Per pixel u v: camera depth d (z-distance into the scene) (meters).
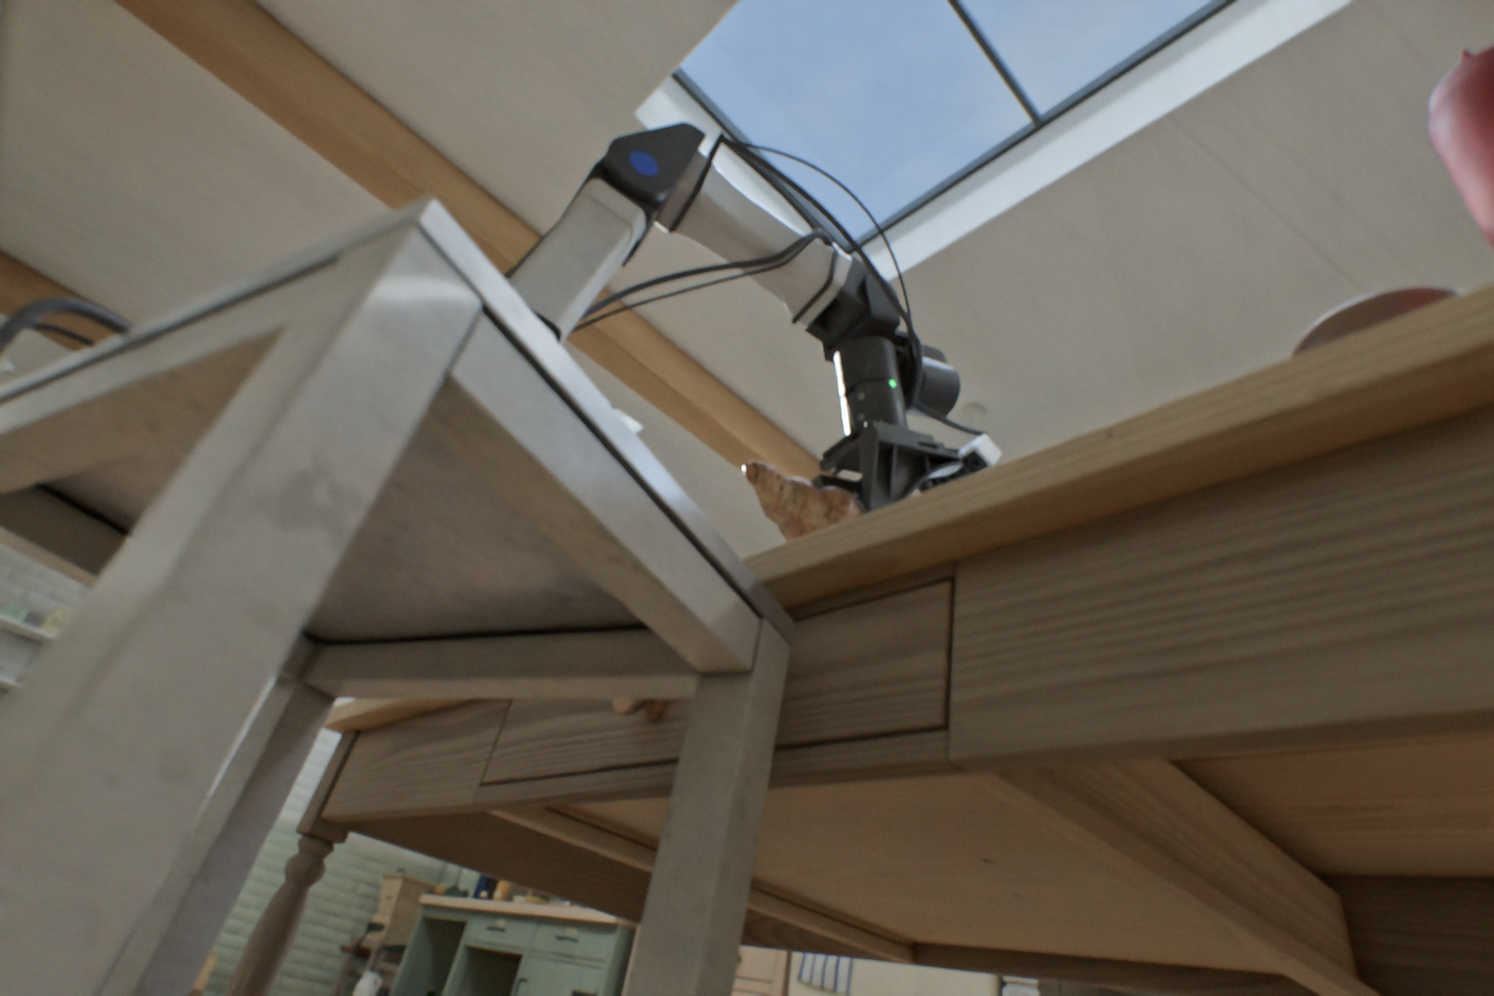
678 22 2.031
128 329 0.370
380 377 0.240
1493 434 0.286
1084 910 0.691
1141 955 0.807
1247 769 0.600
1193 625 0.328
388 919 5.071
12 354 3.965
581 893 1.228
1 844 0.151
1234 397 0.332
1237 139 1.996
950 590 0.436
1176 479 0.357
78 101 2.610
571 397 0.318
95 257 3.233
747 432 3.107
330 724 1.073
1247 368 2.557
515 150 2.432
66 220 3.088
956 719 0.387
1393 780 0.566
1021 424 2.963
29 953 0.153
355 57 2.287
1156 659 0.331
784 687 0.491
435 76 2.285
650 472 0.359
